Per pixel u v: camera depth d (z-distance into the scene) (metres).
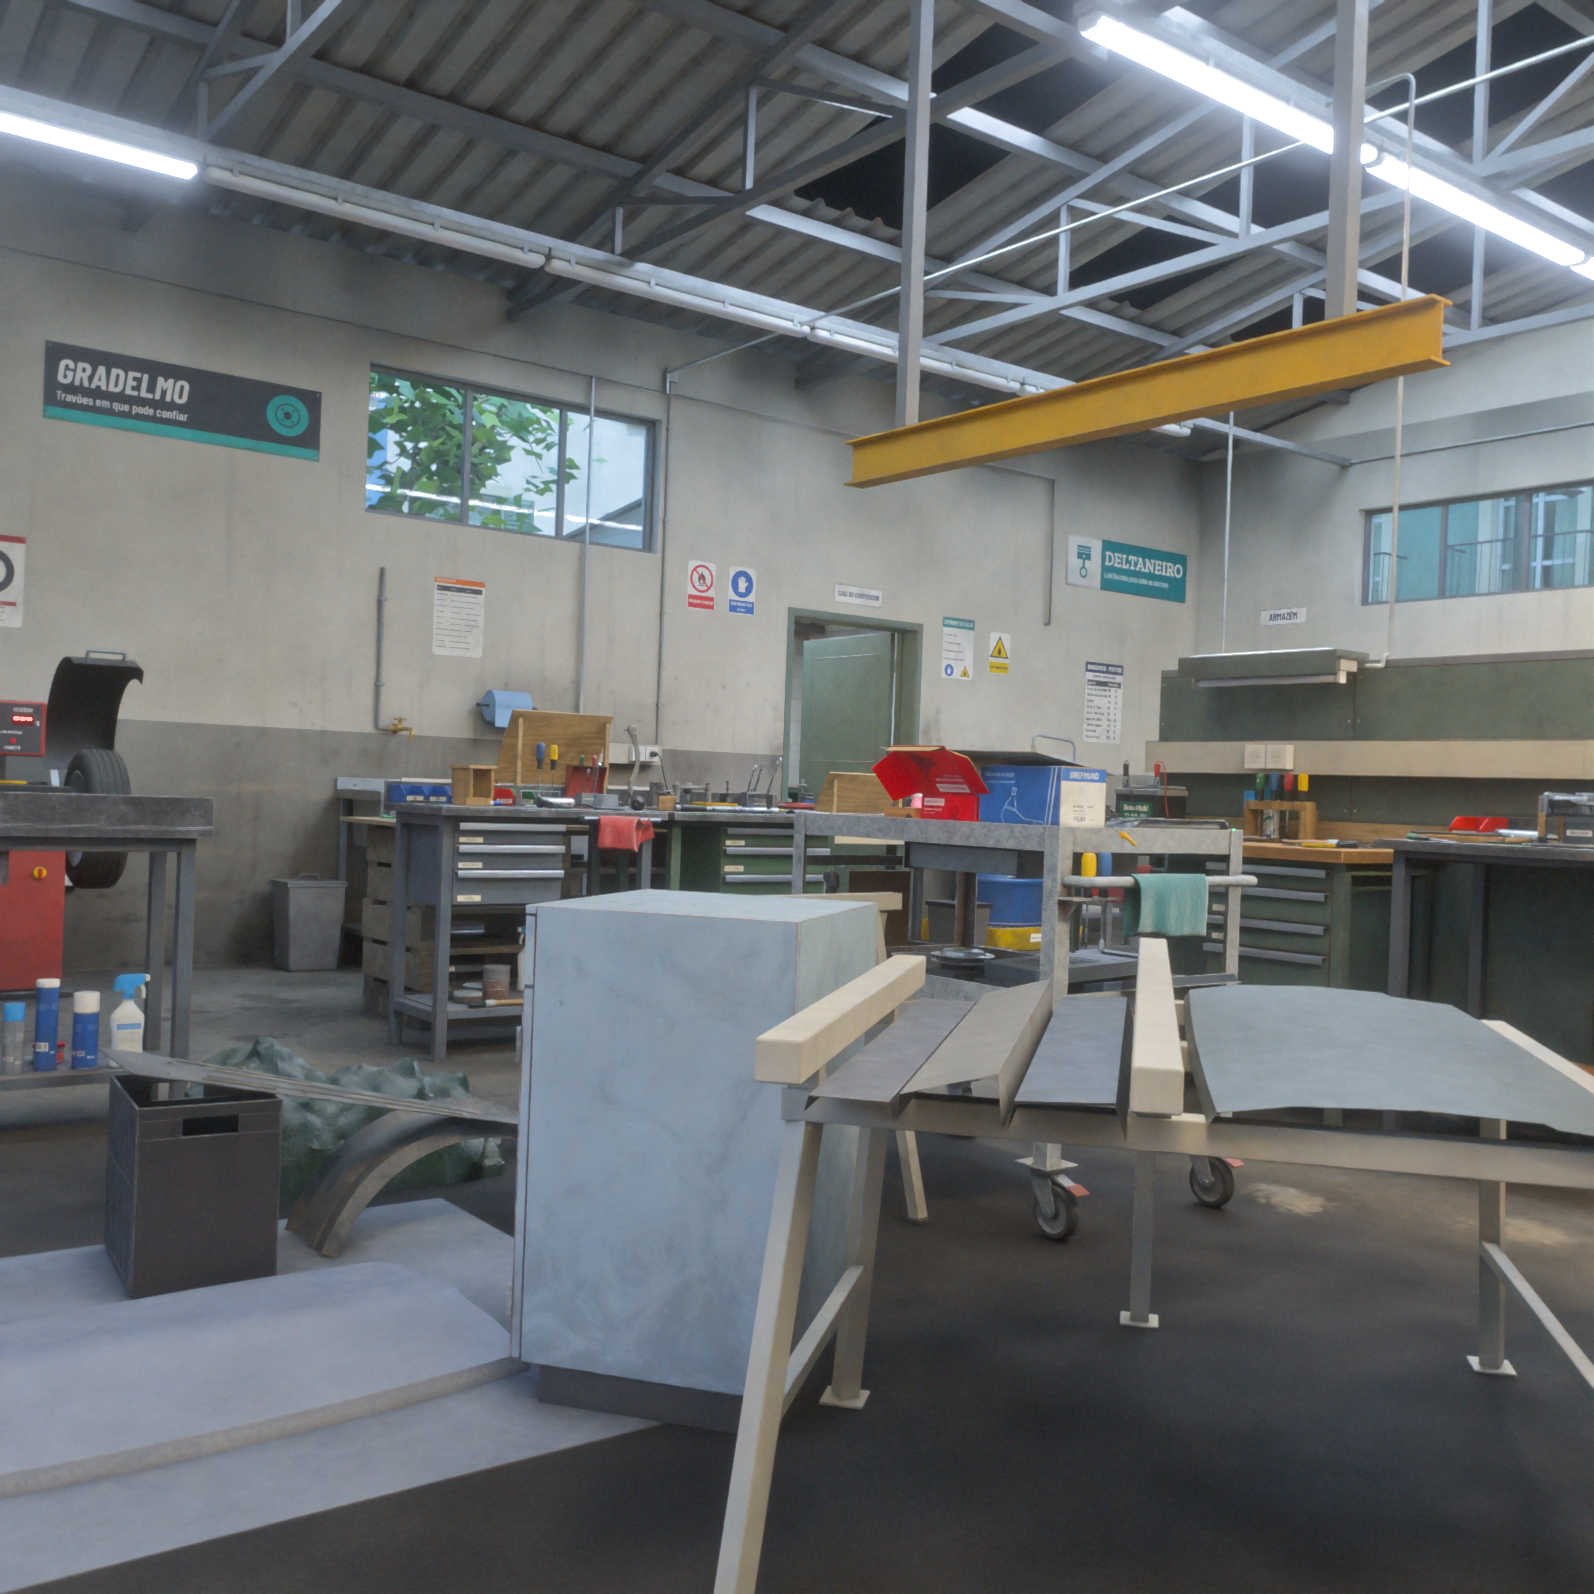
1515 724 4.860
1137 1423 2.429
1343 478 11.166
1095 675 11.485
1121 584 11.629
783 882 6.173
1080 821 3.445
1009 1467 2.252
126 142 6.062
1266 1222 3.639
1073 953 4.056
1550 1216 3.792
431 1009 5.358
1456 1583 1.961
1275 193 8.310
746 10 6.535
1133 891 3.478
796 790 13.224
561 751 6.383
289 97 6.883
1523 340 10.126
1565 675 4.739
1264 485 11.706
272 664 7.796
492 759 8.543
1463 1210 3.818
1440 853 4.473
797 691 13.819
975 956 4.022
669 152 7.217
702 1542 1.993
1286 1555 2.017
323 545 7.938
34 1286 2.872
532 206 7.867
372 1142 3.317
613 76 6.857
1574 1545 2.076
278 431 7.780
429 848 5.475
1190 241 8.766
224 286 7.605
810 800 9.420
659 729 9.169
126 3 6.097
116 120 6.049
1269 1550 2.029
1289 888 4.876
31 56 6.474
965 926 4.546
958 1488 2.177
